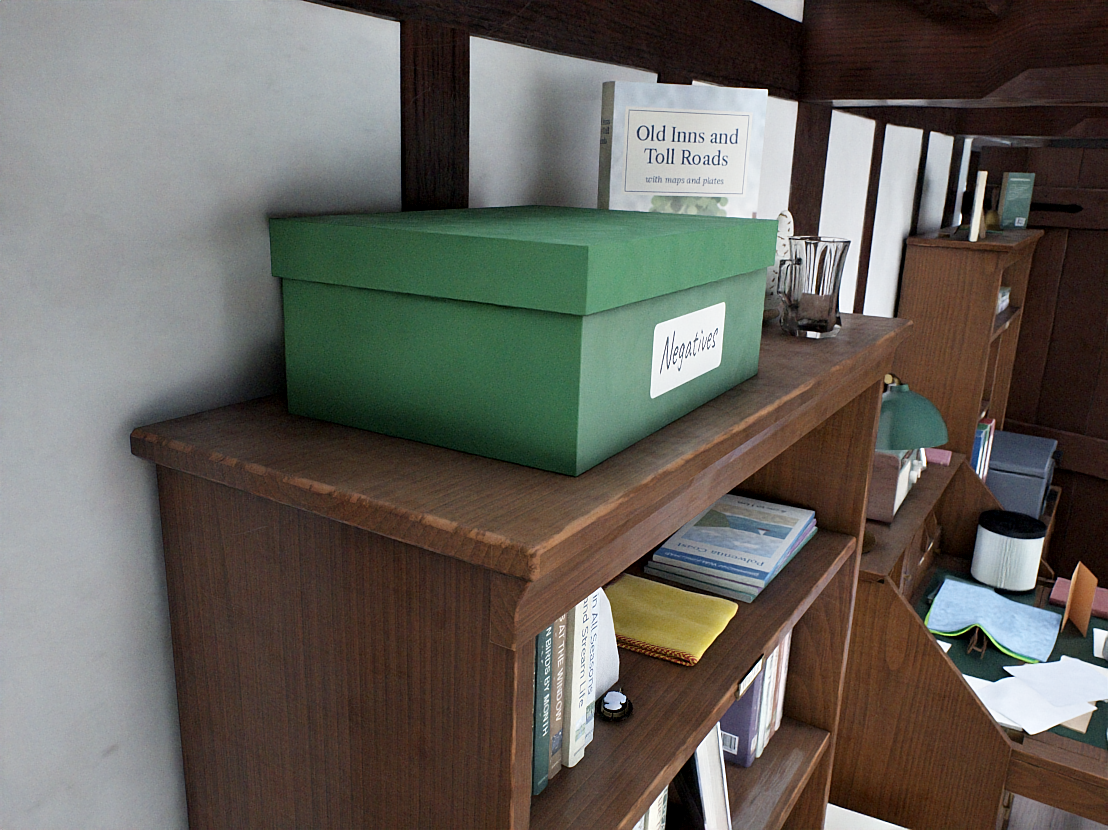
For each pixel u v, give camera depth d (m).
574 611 0.686
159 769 0.688
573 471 0.534
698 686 0.840
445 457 0.562
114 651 0.637
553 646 0.677
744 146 0.935
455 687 0.510
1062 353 3.165
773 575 1.059
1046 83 1.423
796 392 0.762
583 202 1.066
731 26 1.317
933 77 1.484
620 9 1.051
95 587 0.616
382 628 0.533
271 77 0.666
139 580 0.645
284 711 0.602
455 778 0.526
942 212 2.989
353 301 0.591
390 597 0.523
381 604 0.529
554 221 0.668
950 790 1.796
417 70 0.786
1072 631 2.186
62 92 0.542
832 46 1.559
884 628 1.798
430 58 0.798
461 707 0.511
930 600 2.296
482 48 0.863
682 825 1.080
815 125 1.719
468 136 0.861
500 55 0.888
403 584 0.515
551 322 0.519
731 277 0.711
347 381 0.610
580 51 0.995
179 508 0.617
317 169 0.718
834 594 1.229
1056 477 3.246
